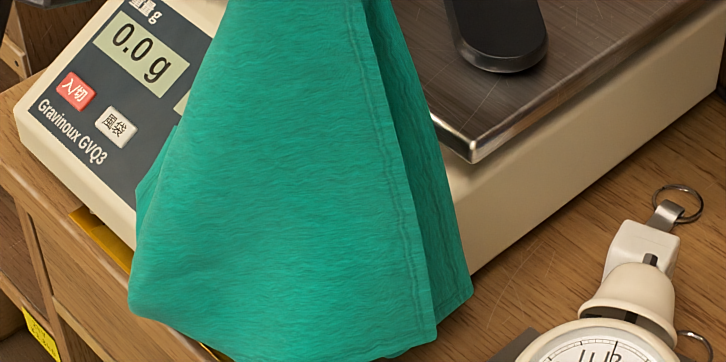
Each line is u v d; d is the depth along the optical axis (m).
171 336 0.689
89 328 0.888
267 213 0.602
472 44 0.637
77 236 0.734
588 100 0.679
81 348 0.973
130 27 0.748
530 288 0.699
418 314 0.619
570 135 0.681
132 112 0.722
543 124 0.666
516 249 0.718
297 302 0.614
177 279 0.631
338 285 0.607
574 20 0.672
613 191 0.747
